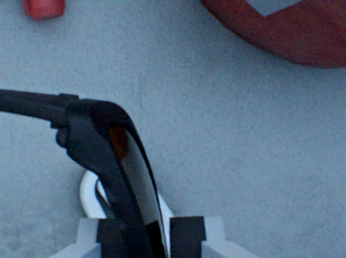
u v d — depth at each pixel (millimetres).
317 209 424
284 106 421
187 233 213
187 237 211
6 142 383
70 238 389
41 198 386
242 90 415
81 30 394
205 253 207
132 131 216
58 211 388
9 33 384
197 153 408
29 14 375
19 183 384
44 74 388
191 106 407
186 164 406
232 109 413
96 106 195
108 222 218
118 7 399
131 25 400
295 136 422
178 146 405
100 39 396
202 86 409
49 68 389
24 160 385
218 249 203
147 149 401
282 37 364
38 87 387
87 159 190
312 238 423
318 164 425
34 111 193
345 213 428
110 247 208
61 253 201
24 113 194
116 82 398
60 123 191
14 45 385
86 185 379
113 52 398
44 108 192
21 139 384
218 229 214
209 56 411
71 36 392
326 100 427
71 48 392
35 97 198
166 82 404
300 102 423
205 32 411
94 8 396
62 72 391
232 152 412
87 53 394
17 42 385
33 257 384
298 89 423
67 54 392
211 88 411
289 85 422
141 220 194
